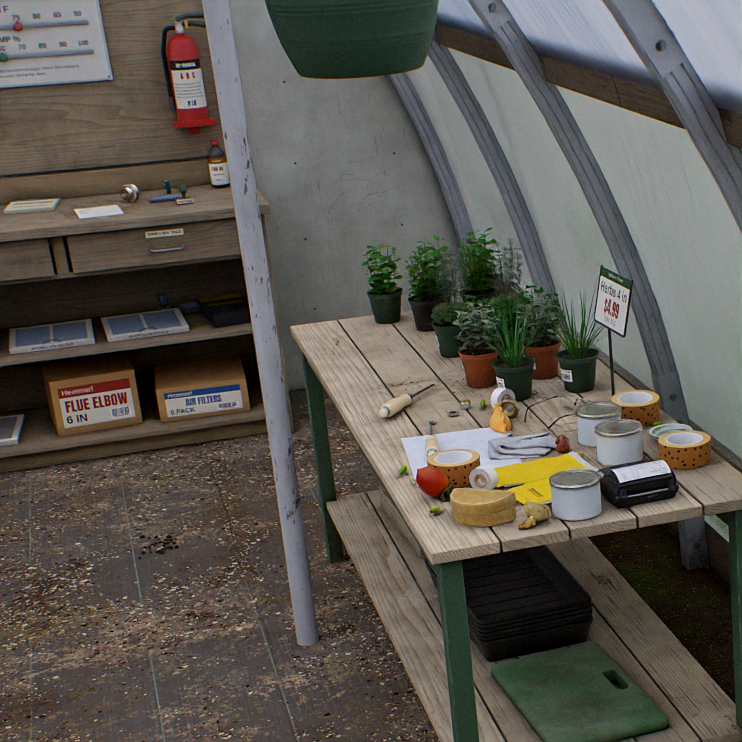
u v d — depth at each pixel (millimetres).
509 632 3874
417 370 4332
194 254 5983
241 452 6131
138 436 6148
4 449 6066
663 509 3273
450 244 6840
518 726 3596
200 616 4763
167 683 4375
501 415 3797
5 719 4256
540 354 4139
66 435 6174
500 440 3671
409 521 3331
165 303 6552
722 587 4672
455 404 4028
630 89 3577
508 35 4174
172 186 6413
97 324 6375
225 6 3968
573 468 3514
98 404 6182
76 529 5498
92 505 5705
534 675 3759
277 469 4351
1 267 5814
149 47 6260
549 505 3347
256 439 6267
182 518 5525
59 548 5347
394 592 4323
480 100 5385
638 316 4516
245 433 6312
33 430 6261
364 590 4852
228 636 4622
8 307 6392
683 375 4554
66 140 6278
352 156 6614
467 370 4133
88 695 4345
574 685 3694
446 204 6783
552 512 3289
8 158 6241
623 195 4279
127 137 6334
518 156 5310
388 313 4796
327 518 5015
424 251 4641
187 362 6538
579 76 3919
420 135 6643
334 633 4586
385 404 3944
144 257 5937
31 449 6054
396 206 6727
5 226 5847
